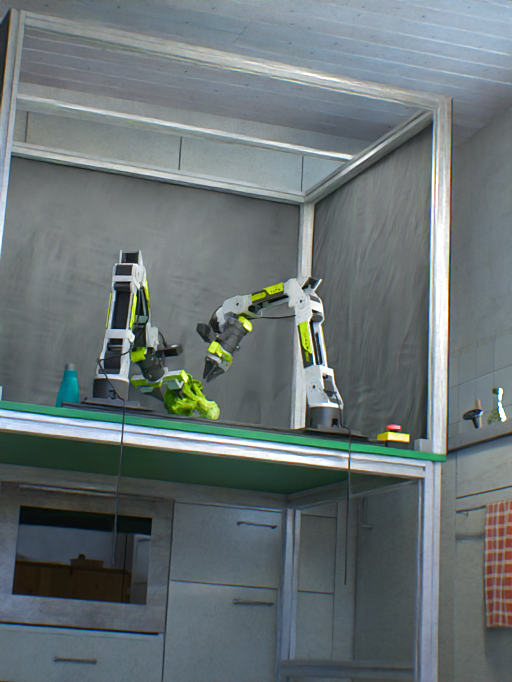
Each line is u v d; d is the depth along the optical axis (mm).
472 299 5948
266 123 6185
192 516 5051
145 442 3823
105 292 5011
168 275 5102
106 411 3811
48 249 4982
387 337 4567
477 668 4216
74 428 3781
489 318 5780
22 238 4959
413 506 4785
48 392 4858
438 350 4165
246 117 6134
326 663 4488
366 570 5082
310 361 4144
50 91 5948
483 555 4276
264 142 4864
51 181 5047
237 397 5072
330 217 5163
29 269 4938
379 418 4546
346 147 6271
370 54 5454
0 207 3840
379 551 4998
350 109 5979
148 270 5083
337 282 5010
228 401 5061
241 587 5037
